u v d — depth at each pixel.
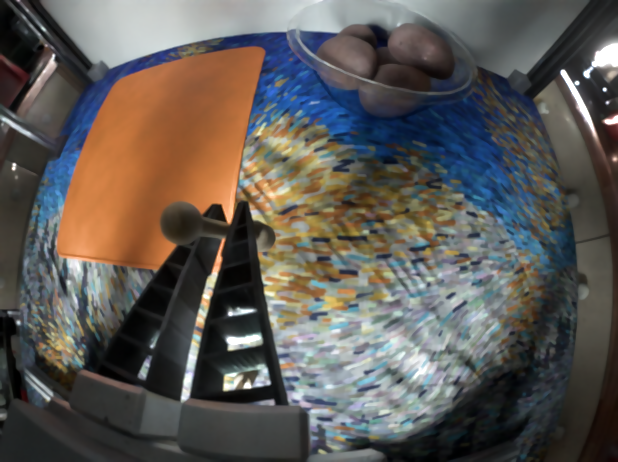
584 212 0.290
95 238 0.249
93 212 0.257
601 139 0.216
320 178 0.262
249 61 0.306
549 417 0.184
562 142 0.336
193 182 0.261
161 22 0.263
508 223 0.251
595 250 0.256
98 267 0.242
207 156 0.268
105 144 0.282
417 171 0.264
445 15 0.237
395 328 0.229
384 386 0.216
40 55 0.349
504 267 0.239
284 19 0.299
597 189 0.248
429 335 0.226
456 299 0.233
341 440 0.202
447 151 0.271
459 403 0.206
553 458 0.183
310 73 0.299
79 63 0.263
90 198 0.262
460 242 0.246
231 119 0.280
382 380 0.217
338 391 0.216
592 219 0.267
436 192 0.259
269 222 0.252
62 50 0.202
